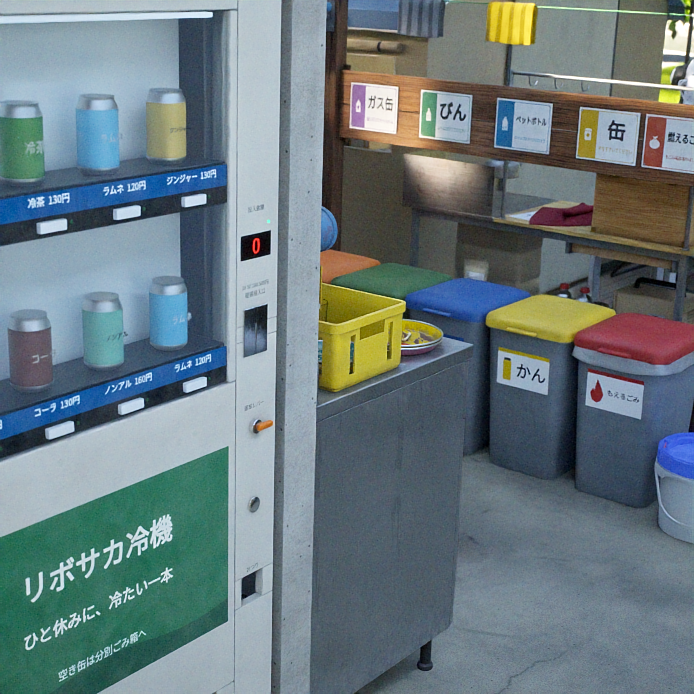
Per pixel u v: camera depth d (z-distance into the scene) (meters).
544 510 4.174
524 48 6.067
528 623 3.463
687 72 5.188
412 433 2.881
